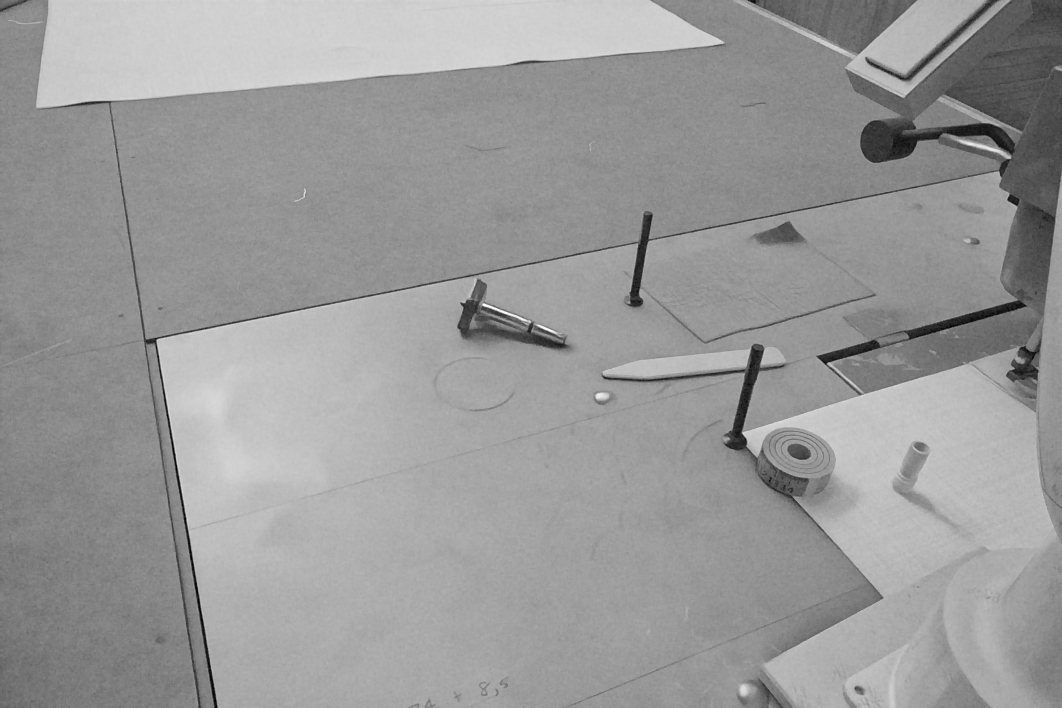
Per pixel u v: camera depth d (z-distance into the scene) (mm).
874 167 960
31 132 926
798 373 655
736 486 556
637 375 636
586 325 691
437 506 530
